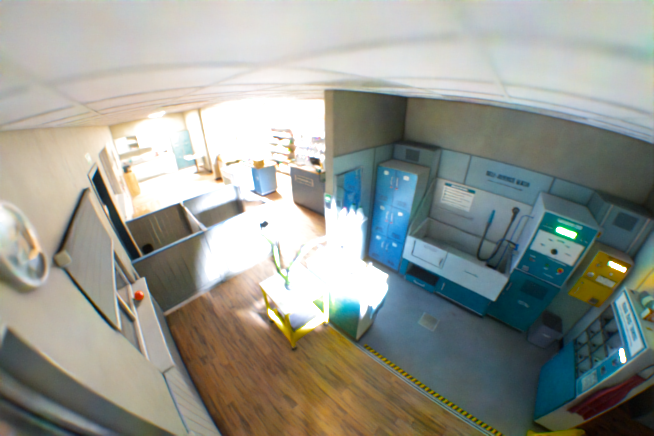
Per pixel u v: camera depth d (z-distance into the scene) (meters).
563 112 1.167
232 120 7.309
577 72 0.291
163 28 0.216
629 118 0.545
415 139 3.168
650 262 1.146
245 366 2.247
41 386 0.373
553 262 1.884
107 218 2.017
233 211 4.698
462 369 2.151
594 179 1.745
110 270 1.360
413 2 0.193
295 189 5.587
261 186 6.151
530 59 0.309
